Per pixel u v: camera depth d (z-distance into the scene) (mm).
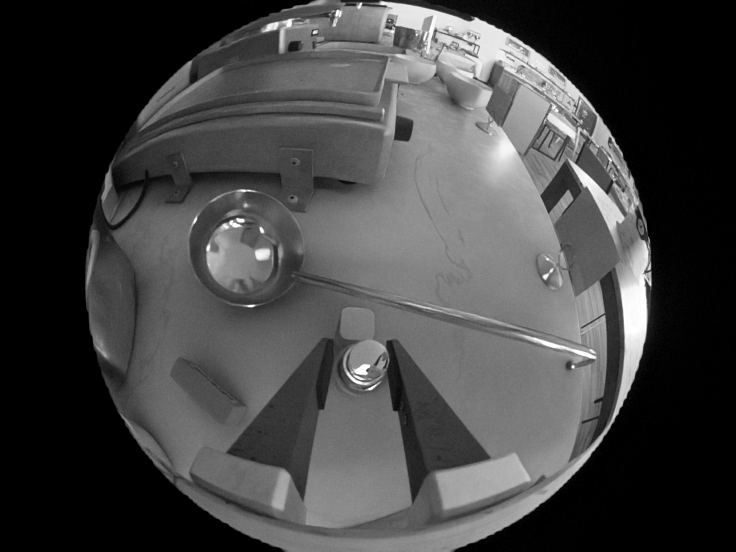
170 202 178
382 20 526
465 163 258
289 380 66
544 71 2699
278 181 203
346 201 200
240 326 142
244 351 135
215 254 142
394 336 153
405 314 161
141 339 120
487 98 324
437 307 132
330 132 149
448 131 294
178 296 142
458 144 279
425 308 131
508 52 2691
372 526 89
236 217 150
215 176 199
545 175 2075
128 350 105
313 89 136
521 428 130
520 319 171
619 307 227
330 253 175
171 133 133
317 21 521
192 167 172
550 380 149
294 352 140
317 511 93
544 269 193
